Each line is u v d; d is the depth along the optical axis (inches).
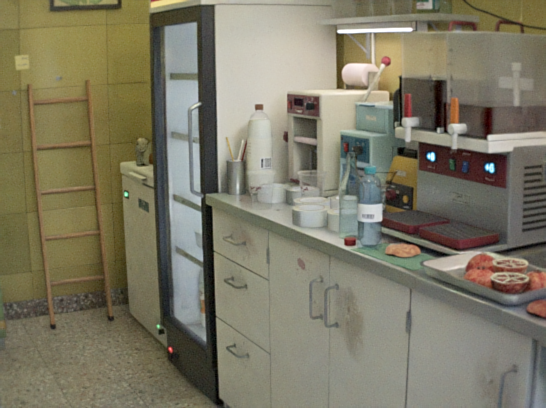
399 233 84.47
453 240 76.86
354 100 109.03
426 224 83.92
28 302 170.67
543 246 81.13
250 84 117.85
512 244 78.83
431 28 103.76
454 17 93.09
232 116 117.36
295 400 98.13
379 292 79.30
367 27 106.96
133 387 134.97
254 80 118.04
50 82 165.58
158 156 135.97
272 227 96.99
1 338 150.90
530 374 60.76
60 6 162.85
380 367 80.24
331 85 124.08
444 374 70.69
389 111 100.03
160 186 136.99
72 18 165.37
